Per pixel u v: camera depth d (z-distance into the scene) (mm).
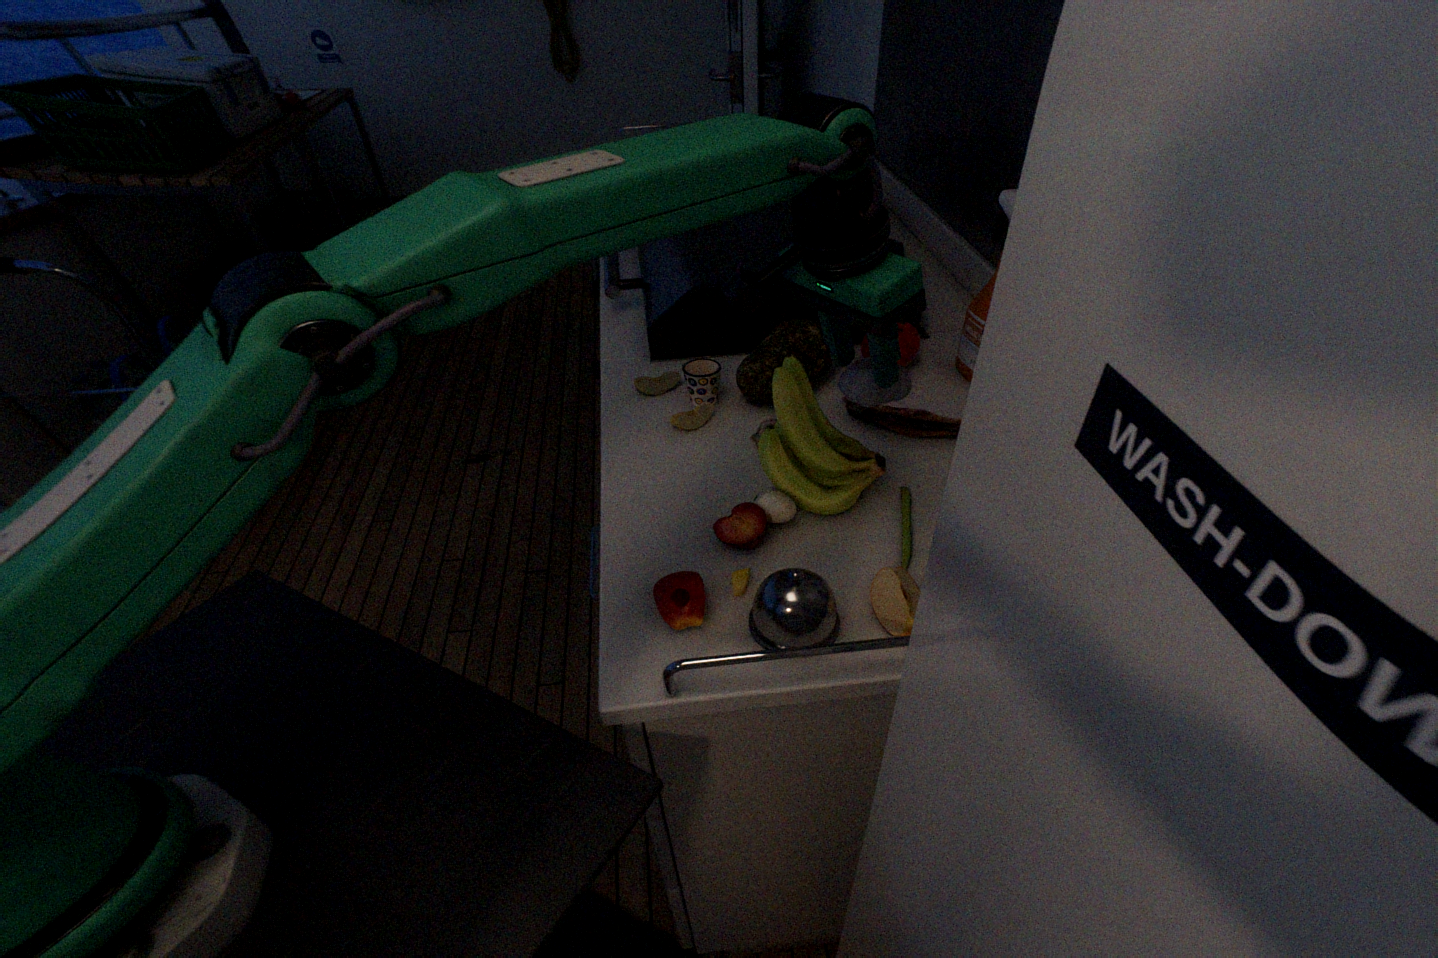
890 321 586
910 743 470
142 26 3066
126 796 496
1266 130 155
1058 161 228
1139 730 222
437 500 2279
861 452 823
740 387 990
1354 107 140
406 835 583
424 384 2844
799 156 451
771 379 962
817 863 972
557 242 396
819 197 512
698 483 881
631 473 902
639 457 928
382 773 626
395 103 3876
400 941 523
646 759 732
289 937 531
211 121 2455
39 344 2211
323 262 372
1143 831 227
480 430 2578
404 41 3696
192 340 380
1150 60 185
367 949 521
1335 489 147
